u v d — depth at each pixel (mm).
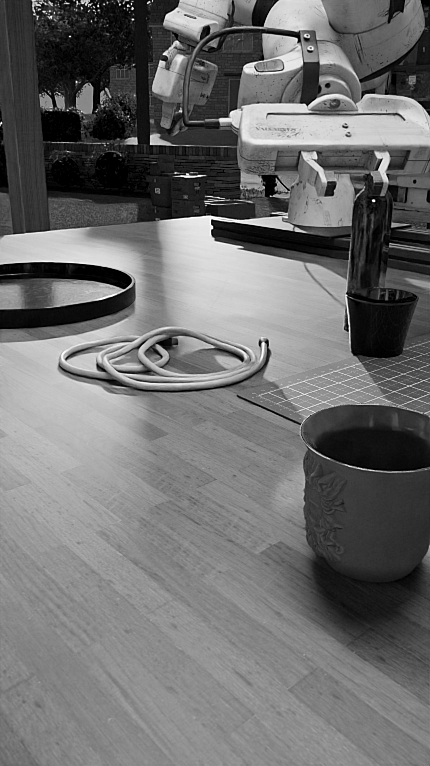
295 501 468
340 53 692
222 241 1558
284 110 660
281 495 475
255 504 464
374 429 417
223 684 313
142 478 497
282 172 650
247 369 708
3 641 338
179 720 294
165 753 278
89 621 352
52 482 490
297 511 456
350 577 387
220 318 921
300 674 319
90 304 900
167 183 7231
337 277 1187
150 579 385
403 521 359
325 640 341
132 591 375
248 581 384
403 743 284
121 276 1092
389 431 414
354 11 686
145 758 276
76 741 283
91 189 13297
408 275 1209
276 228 1440
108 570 393
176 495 474
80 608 361
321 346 805
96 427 581
